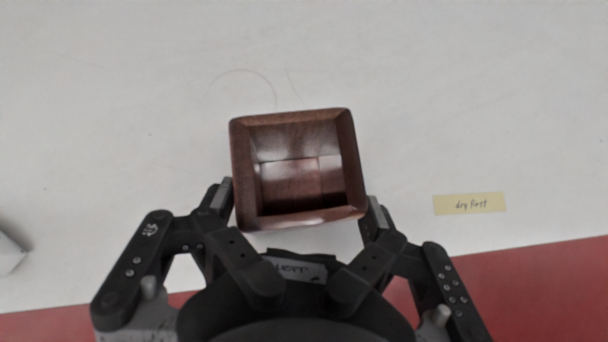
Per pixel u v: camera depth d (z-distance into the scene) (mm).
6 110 270
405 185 287
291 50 305
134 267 114
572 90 325
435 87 311
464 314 119
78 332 1025
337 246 271
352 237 273
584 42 339
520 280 1190
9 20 287
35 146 266
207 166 275
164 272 139
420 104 305
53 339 1015
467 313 120
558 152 308
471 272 1180
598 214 298
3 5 289
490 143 303
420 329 119
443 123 303
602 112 322
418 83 310
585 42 339
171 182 269
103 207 260
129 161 270
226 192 171
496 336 1140
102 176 265
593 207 299
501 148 303
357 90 303
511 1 341
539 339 1151
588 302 1195
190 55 295
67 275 247
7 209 253
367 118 298
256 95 293
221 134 282
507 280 1186
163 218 141
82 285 247
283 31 309
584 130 316
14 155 263
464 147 300
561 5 347
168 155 274
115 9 298
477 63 321
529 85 321
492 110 311
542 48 332
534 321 1163
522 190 296
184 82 289
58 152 266
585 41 339
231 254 121
